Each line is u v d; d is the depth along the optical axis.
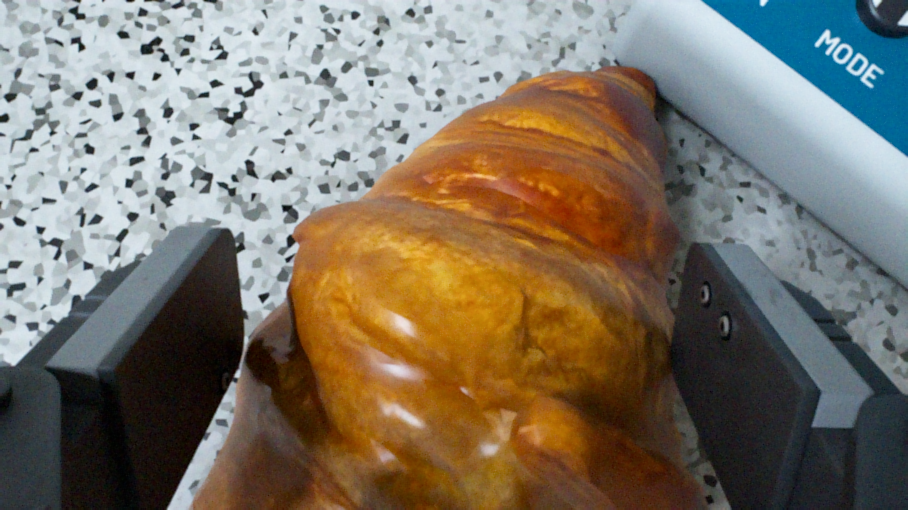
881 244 0.139
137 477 0.072
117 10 0.153
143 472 0.073
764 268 0.089
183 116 0.147
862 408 0.062
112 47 0.150
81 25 0.151
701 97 0.142
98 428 0.067
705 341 0.092
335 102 0.151
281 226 0.143
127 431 0.069
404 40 0.157
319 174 0.147
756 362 0.076
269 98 0.150
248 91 0.150
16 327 0.133
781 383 0.070
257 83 0.151
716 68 0.133
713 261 0.091
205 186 0.144
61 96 0.146
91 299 0.087
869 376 0.075
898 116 0.125
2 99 0.145
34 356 0.074
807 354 0.071
